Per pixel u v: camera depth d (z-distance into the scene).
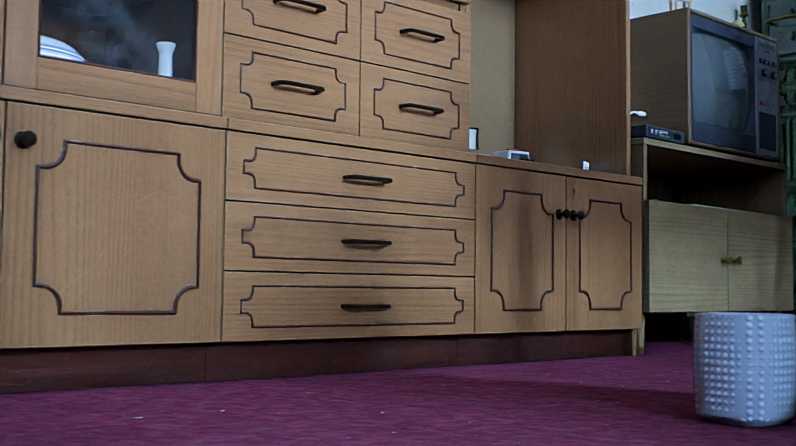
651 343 3.619
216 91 1.975
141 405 1.571
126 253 1.811
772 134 3.553
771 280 3.438
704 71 3.276
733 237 3.274
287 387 1.883
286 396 1.728
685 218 3.081
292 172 2.071
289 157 2.067
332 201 2.140
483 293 2.449
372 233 2.213
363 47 2.240
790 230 3.546
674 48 3.229
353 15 2.224
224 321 1.946
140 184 1.835
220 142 1.955
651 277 2.944
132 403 1.595
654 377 2.193
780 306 3.475
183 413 1.479
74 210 1.747
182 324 1.883
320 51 2.157
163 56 2.010
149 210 1.846
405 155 2.289
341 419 1.435
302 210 2.085
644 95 3.299
